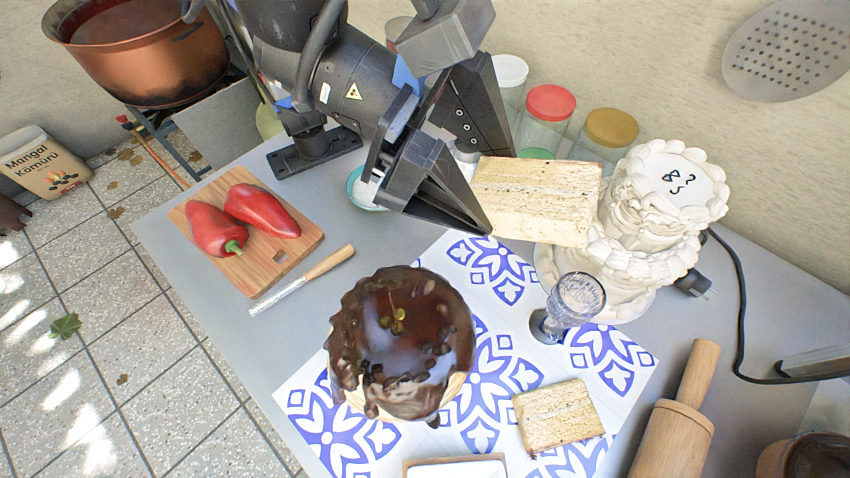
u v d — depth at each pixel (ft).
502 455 1.334
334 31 0.632
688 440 1.291
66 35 4.013
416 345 1.386
